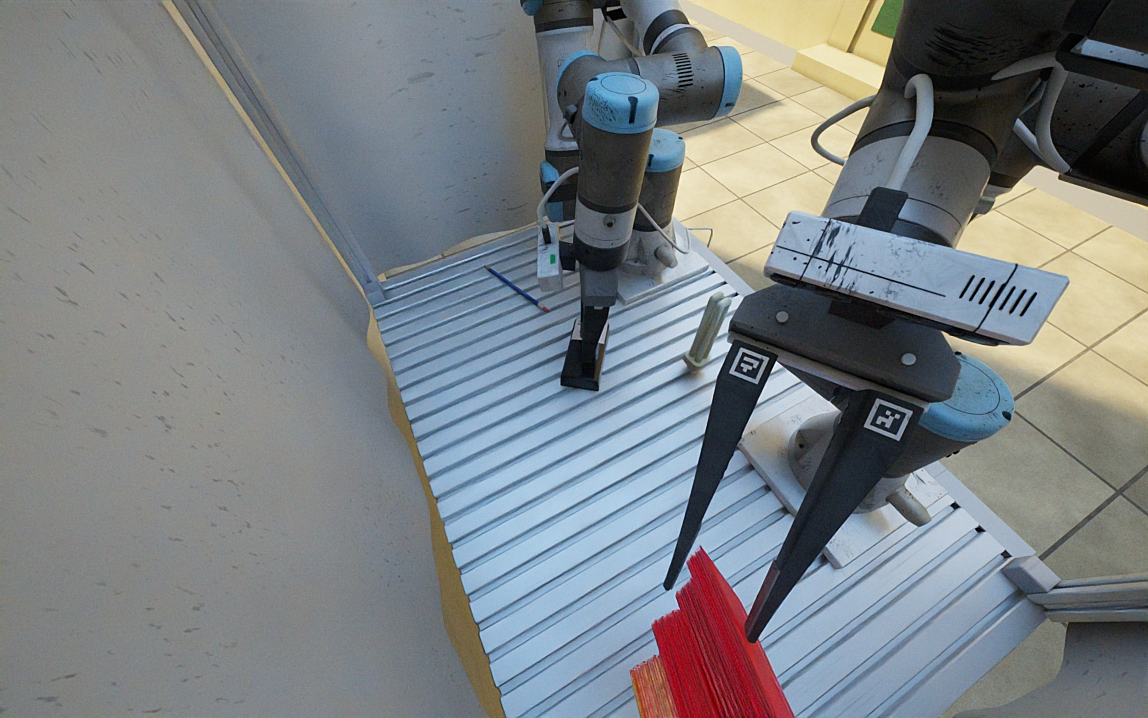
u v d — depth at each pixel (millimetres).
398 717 257
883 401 190
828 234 157
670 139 592
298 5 462
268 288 360
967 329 143
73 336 156
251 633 186
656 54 391
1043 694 396
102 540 139
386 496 407
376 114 577
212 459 206
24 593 113
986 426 333
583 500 529
